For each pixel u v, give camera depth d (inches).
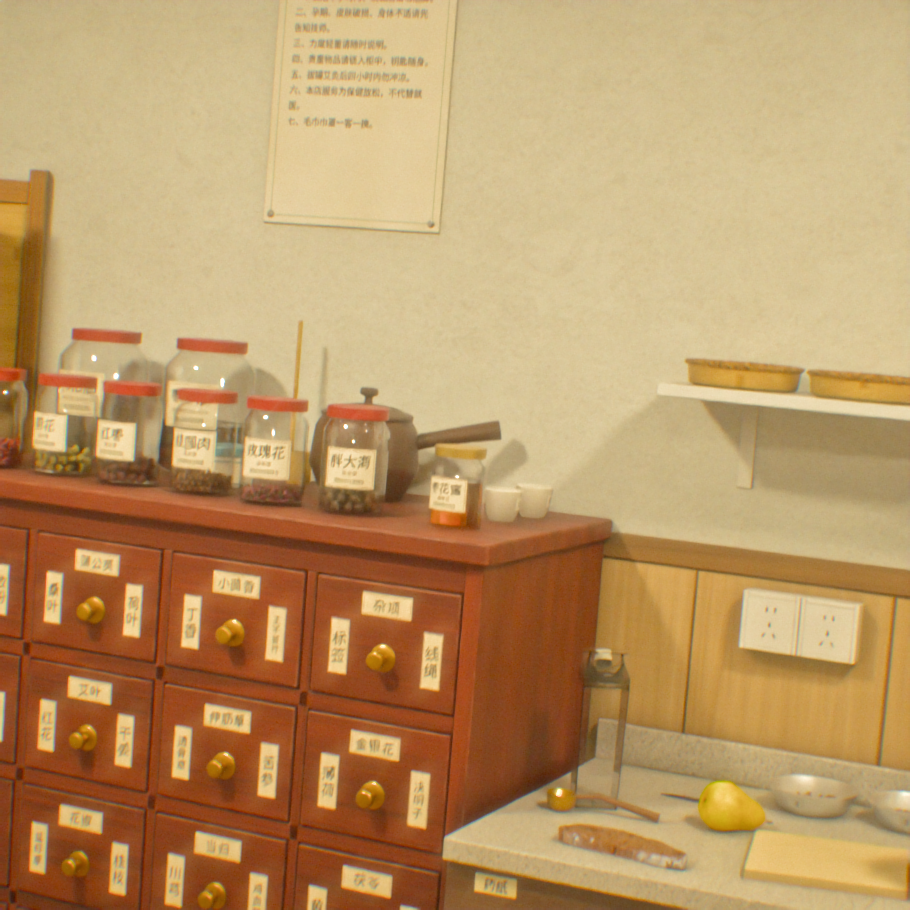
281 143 127.45
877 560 112.73
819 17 112.70
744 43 114.61
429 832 104.87
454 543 102.99
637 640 118.85
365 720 106.25
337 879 107.33
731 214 115.41
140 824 112.53
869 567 112.69
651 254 117.56
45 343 136.06
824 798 108.51
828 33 112.52
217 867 110.50
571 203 119.53
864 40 111.68
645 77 117.22
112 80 132.85
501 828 102.36
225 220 129.65
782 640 113.92
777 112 113.98
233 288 129.62
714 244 115.92
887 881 96.11
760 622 114.42
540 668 111.95
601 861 97.71
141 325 132.72
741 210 115.15
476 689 103.81
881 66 111.35
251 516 108.00
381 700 105.71
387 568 105.39
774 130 114.11
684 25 116.07
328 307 126.75
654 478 118.12
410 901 105.53
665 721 118.33
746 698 116.17
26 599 115.34
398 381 124.91
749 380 108.80
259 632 108.67
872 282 112.14
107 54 132.93
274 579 108.12
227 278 129.78
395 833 105.72
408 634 104.87
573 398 120.04
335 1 125.38
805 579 114.28
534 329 120.90
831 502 113.70
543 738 113.59
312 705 107.67
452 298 123.10
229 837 110.08
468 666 103.58
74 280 134.83
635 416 118.44
